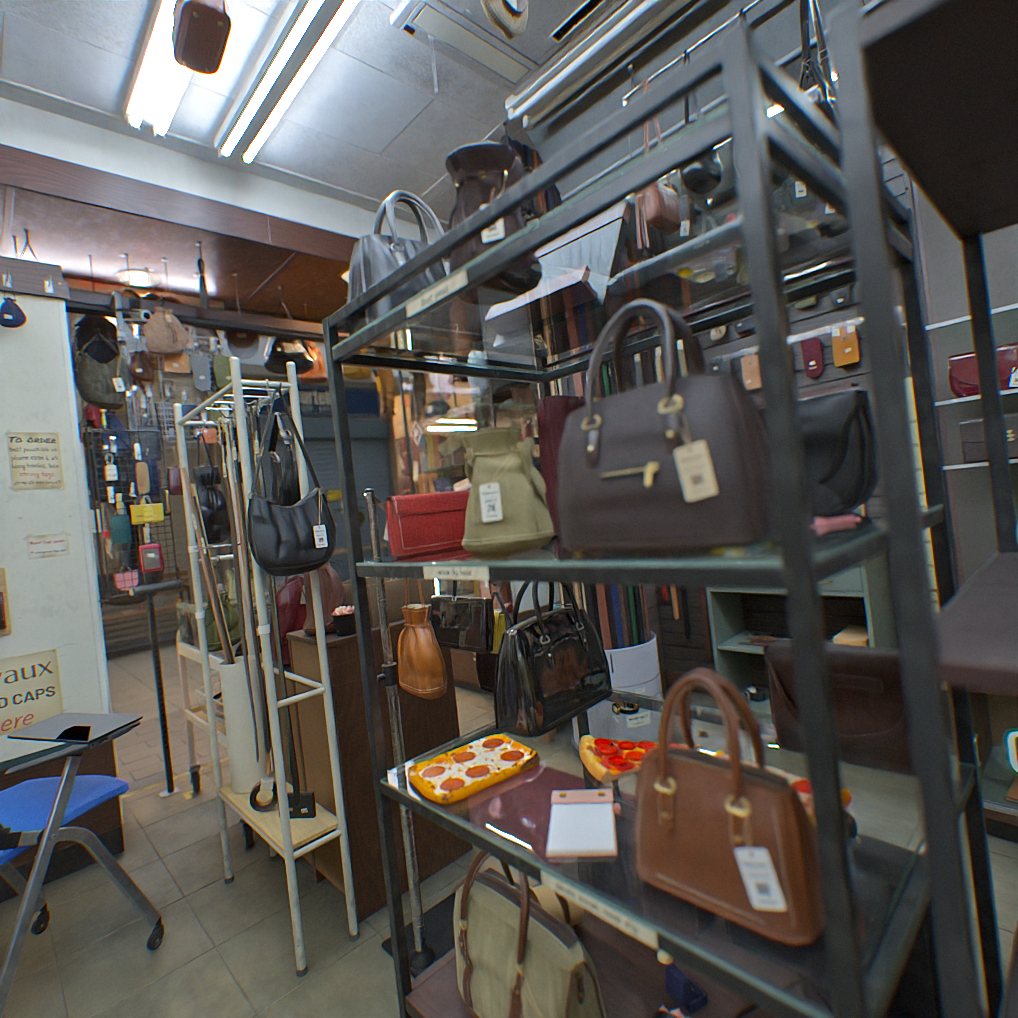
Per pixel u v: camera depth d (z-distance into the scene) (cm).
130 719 161.8
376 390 910.0
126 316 281.2
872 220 44.6
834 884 50.1
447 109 247.4
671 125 233.7
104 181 232.7
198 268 292.7
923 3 41.4
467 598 159.2
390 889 109.2
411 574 95.8
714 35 201.8
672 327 65.6
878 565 234.6
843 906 49.7
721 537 59.5
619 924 68.7
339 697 166.2
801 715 51.0
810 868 60.8
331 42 206.2
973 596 62.0
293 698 152.6
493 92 240.4
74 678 212.7
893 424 44.7
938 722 44.0
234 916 173.8
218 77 216.1
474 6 194.4
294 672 185.5
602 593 243.7
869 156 44.4
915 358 92.2
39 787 165.3
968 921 44.3
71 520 216.1
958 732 92.0
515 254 72.6
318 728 175.1
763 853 60.0
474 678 355.1
